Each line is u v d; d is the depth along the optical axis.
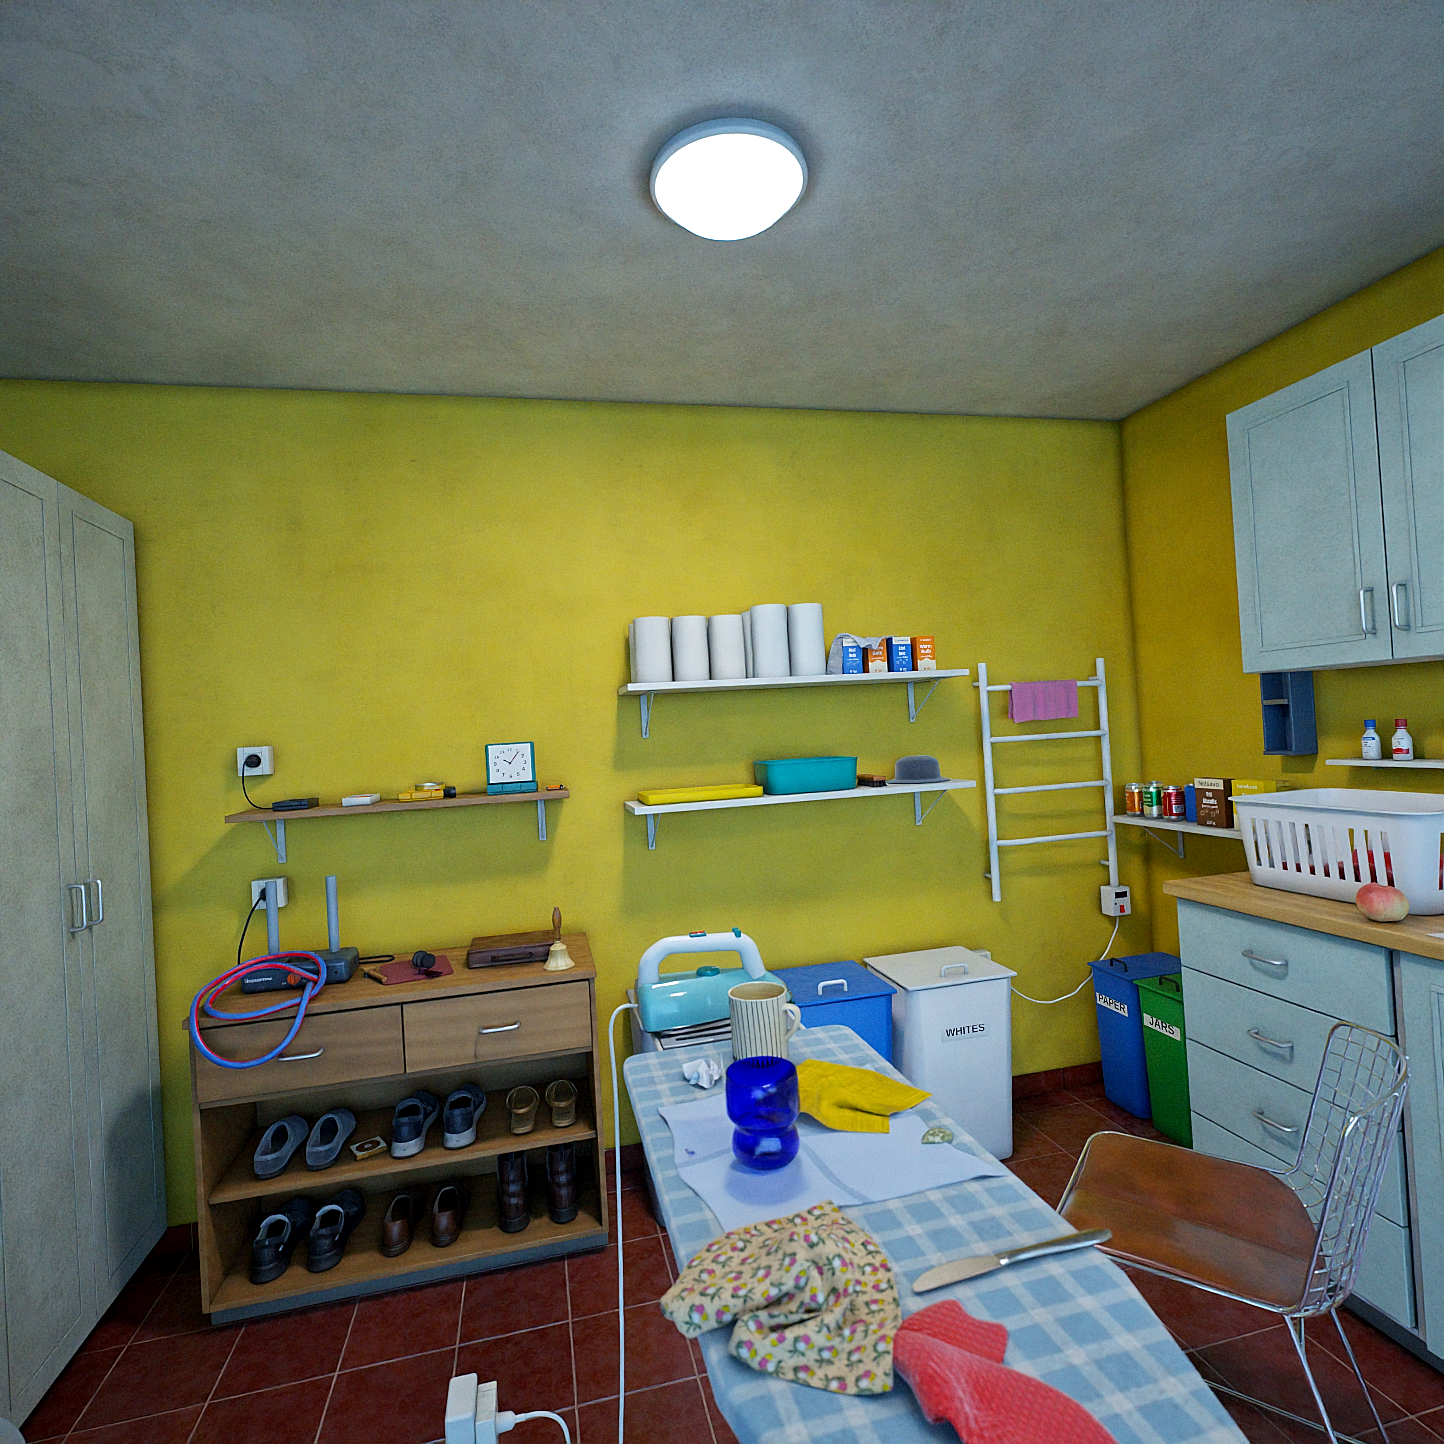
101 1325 1.994
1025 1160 2.487
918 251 1.880
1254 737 2.578
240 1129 2.182
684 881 2.639
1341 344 2.243
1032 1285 0.697
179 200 1.564
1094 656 3.026
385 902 2.425
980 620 2.918
